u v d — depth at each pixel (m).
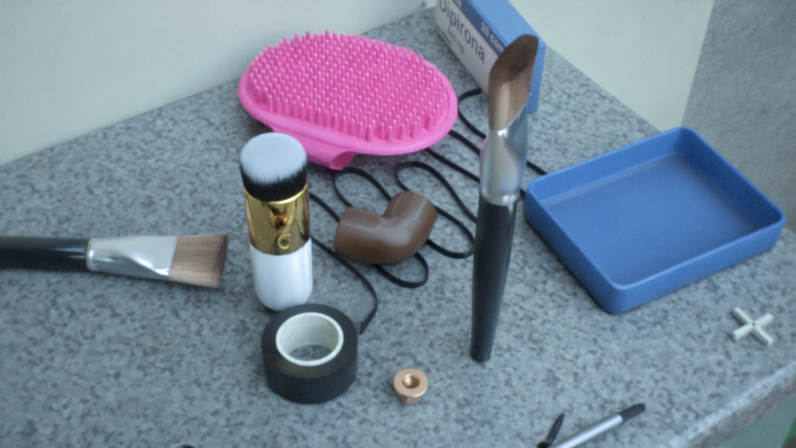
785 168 1.214
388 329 0.518
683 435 0.479
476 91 0.649
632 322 0.525
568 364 0.505
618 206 0.578
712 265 0.537
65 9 0.568
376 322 0.521
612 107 0.645
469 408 0.486
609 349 0.512
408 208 0.536
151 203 0.577
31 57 0.574
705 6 0.920
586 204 0.578
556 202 0.578
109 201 0.578
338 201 0.581
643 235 0.563
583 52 0.858
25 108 0.591
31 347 0.506
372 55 0.619
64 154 0.604
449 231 0.567
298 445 0.470
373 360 0.504
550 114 0.639
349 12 0.686
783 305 0.535
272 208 0.465
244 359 0.503
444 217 0.574
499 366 0.504
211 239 0.539
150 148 0.609
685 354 0.511
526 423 0.481
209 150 0.609
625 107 0.646
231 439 0.472
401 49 0.640
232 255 0.551
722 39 0.968
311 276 0.513
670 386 0.497
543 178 0.563
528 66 0.387
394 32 0.696
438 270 0.547
